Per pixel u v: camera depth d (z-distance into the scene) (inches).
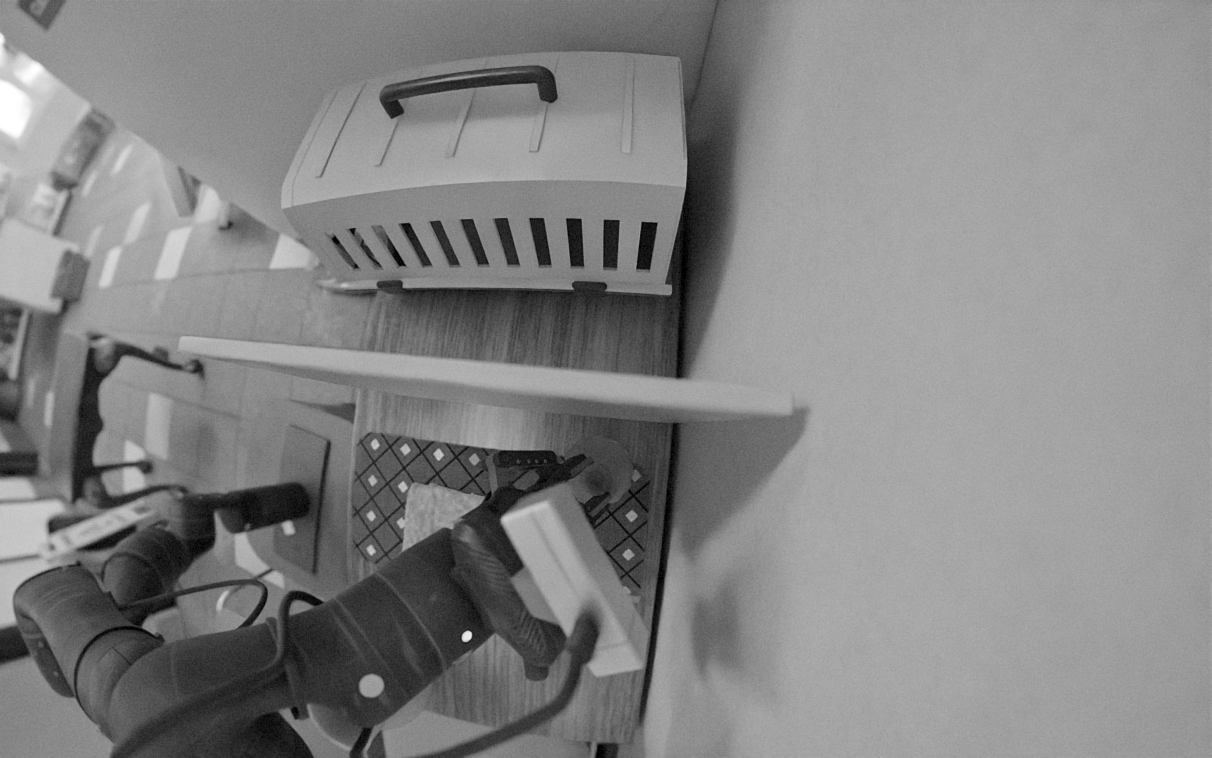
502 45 15.56
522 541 5.21
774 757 4.17
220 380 39.46
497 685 15.22
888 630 3.03
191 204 35.34
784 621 5.43
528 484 16.76
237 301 41.35
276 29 10.88
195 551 12.79
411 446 16.95
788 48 6.26
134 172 48.56
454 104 10.03
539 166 9.77
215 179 22.90
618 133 9.77
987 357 2.43
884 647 2.99
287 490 23.86
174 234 43.89
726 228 12.06
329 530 25.86
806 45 5.43
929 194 3.09
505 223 18.58
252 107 16.05
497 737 3.10
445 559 6.79
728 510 9.53
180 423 38.27
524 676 15.35
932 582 2.64
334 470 26.67
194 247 43.17
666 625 14.74
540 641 5.80
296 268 42.00
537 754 18.40
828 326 5.53
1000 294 2.26
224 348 5.79
